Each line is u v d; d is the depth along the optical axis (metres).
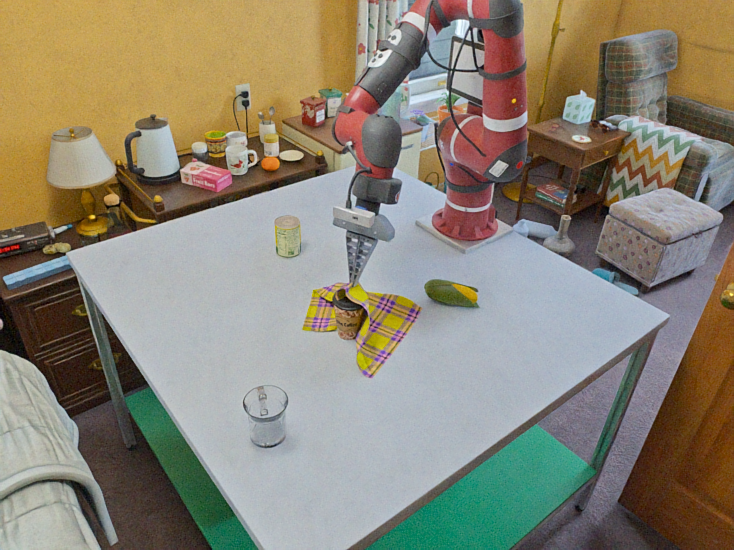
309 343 1.430
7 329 2.337
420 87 3.356
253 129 2.724
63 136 2.134
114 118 2.303
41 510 1.292
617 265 3.164
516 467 1.895
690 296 3.088
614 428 1.778
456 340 1.454
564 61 4.020
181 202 2.149
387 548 1.656
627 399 1.709
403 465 1.145
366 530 1.029
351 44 2.852
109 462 2.135
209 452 1.157
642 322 1.532
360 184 1.285
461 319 1.522
